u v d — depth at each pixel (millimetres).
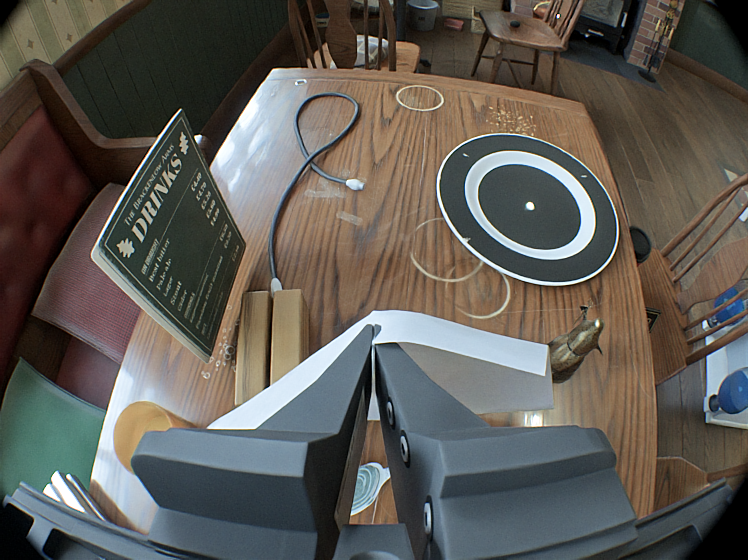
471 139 552
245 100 1878
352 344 108
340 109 631
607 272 447
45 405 511
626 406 351
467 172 520
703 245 1345
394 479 89
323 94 651
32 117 599
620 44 2377
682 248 1339
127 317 622
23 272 643
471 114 620
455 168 521
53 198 719
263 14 1839
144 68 1071
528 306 427
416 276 453
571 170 523
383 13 913
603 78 2101
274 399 149
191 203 334
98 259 219
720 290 583
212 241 381
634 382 365
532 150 545
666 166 1630
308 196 524
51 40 627
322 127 605
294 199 522
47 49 627
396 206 510
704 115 2005
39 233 695
